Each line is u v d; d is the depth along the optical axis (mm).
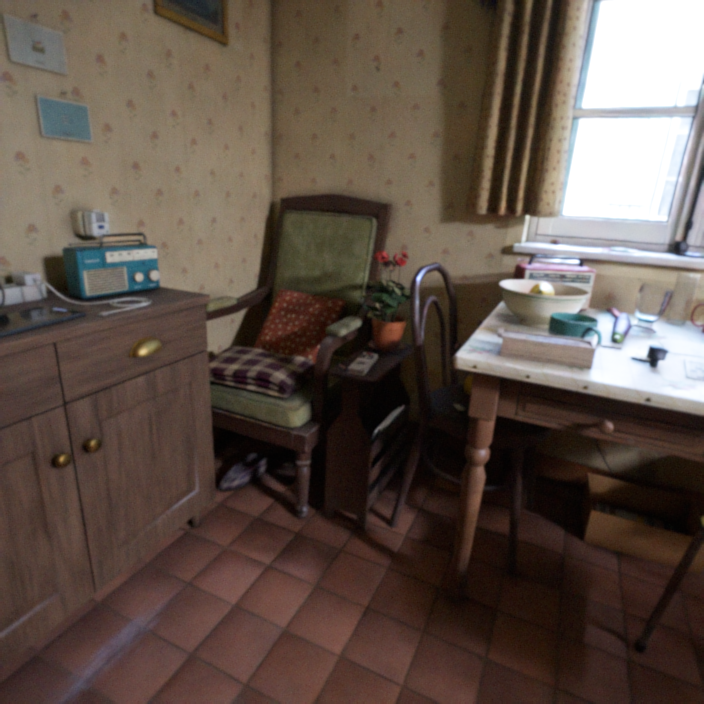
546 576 1457
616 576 1471
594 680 1145
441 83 1734
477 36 1644
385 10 1747
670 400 928
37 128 1209
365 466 1538
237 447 2089
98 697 1051
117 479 1190
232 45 1773
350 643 1207
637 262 1600
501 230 1783
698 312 1588
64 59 1233
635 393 952
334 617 1278
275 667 1137
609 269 1666
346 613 1293
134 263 1298
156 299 1265
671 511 1707
